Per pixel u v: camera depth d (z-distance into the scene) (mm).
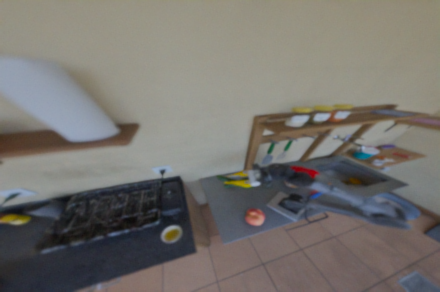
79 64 308
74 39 276
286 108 597
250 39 356
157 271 936
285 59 422
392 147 1290
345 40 424
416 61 575
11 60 196
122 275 434
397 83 660
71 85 260
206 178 911
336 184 844
